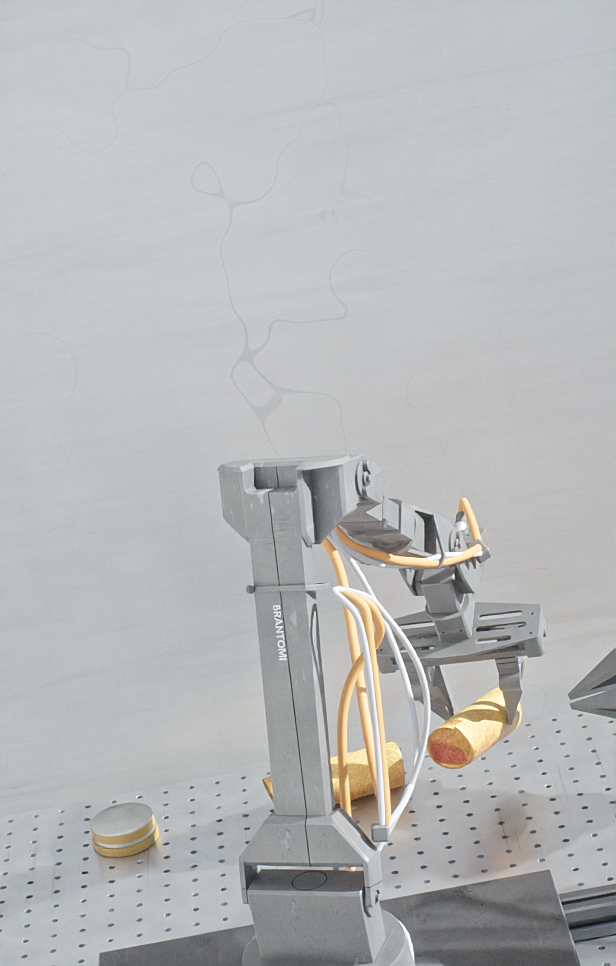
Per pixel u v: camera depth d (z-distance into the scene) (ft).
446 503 7.917
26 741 8.168
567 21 7.367
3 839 7.549
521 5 7.344
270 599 5.754
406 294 7.657
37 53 7.339
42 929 7.005
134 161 7.470
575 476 7.901
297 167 7.497
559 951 6.214
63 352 7.682
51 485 7.842
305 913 5.829
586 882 6.721
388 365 7.739
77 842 7.448
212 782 7.654
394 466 7.864
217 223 7.551
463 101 7.443
